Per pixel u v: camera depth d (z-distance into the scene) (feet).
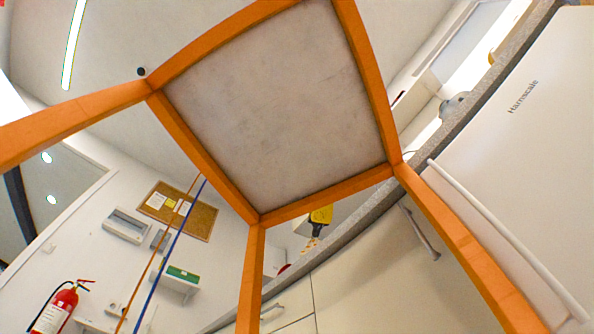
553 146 0.695
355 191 1.603
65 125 0.541
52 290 2.620
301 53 1.168
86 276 3.304
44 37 4.185
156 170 7.096
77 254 3.466
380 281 1.384
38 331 1.808
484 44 3.361
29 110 4.603
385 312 1.201
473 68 3.433
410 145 4.164
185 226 6.160
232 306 5.096
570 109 0.658
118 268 3.943
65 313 2.329
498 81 1.174
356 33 1.031
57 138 0.529
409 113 4.349
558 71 0.752
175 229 5.886
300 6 1.030
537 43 0.907
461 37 4.353
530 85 0.896
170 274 4.226
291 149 1.495
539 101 0.823
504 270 0.684
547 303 0.474
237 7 4.759
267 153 1.498
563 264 0.489
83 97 0.641
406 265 1.284
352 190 1.596
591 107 0.565
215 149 1.453
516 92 0.972
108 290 3.438
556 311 0.433
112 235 4.403
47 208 7.872
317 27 1.095
